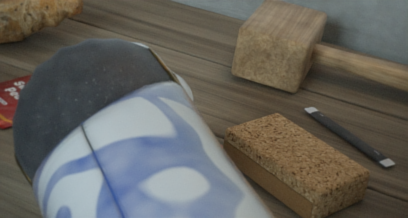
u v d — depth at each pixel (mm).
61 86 253
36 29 731
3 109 612
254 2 887
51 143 249
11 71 691
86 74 253
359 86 743
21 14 718
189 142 205
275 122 590
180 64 748
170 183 181
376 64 716
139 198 178
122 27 824
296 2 860
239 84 718
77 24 820
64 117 247
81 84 250
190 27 846
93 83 250
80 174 202
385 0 808
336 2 836
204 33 834
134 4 899
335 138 637
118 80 252
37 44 757
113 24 830
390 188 571
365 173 533
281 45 688
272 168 535
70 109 248
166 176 184
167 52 773
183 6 911
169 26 842
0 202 577
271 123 587
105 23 830
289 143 560
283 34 696
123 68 256
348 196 530
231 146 570
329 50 730
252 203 181
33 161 256
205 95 688
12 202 570
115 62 257
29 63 712
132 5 895
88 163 203
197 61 759
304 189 511
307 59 704
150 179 184
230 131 569
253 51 701
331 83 742
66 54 263
